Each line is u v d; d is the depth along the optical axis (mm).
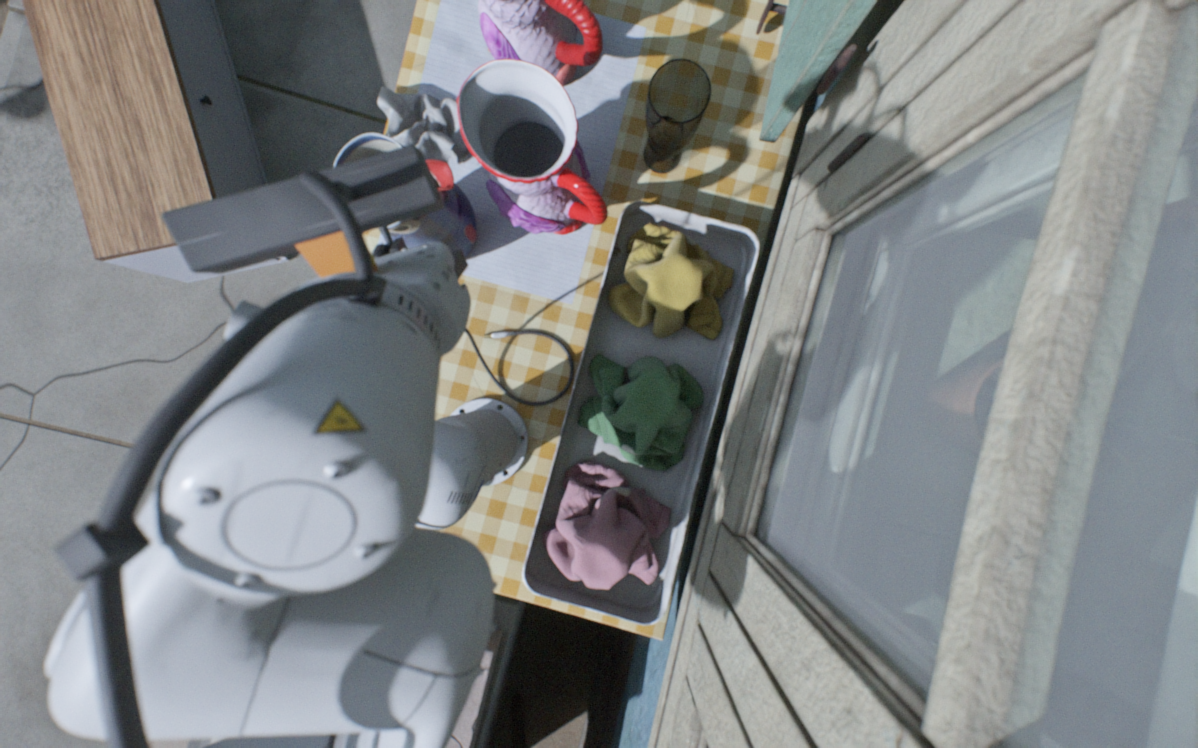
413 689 206
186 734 190
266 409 158
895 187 440
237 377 181
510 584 767
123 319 1539
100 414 1527
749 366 663
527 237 789
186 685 180
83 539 149
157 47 1306
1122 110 244
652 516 748
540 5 654
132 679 156
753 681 425
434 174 626
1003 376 257
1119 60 249
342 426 161
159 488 158
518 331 776
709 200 791
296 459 157
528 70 604
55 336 1537
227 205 273
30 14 1309
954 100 367
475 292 786
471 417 623
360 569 180
